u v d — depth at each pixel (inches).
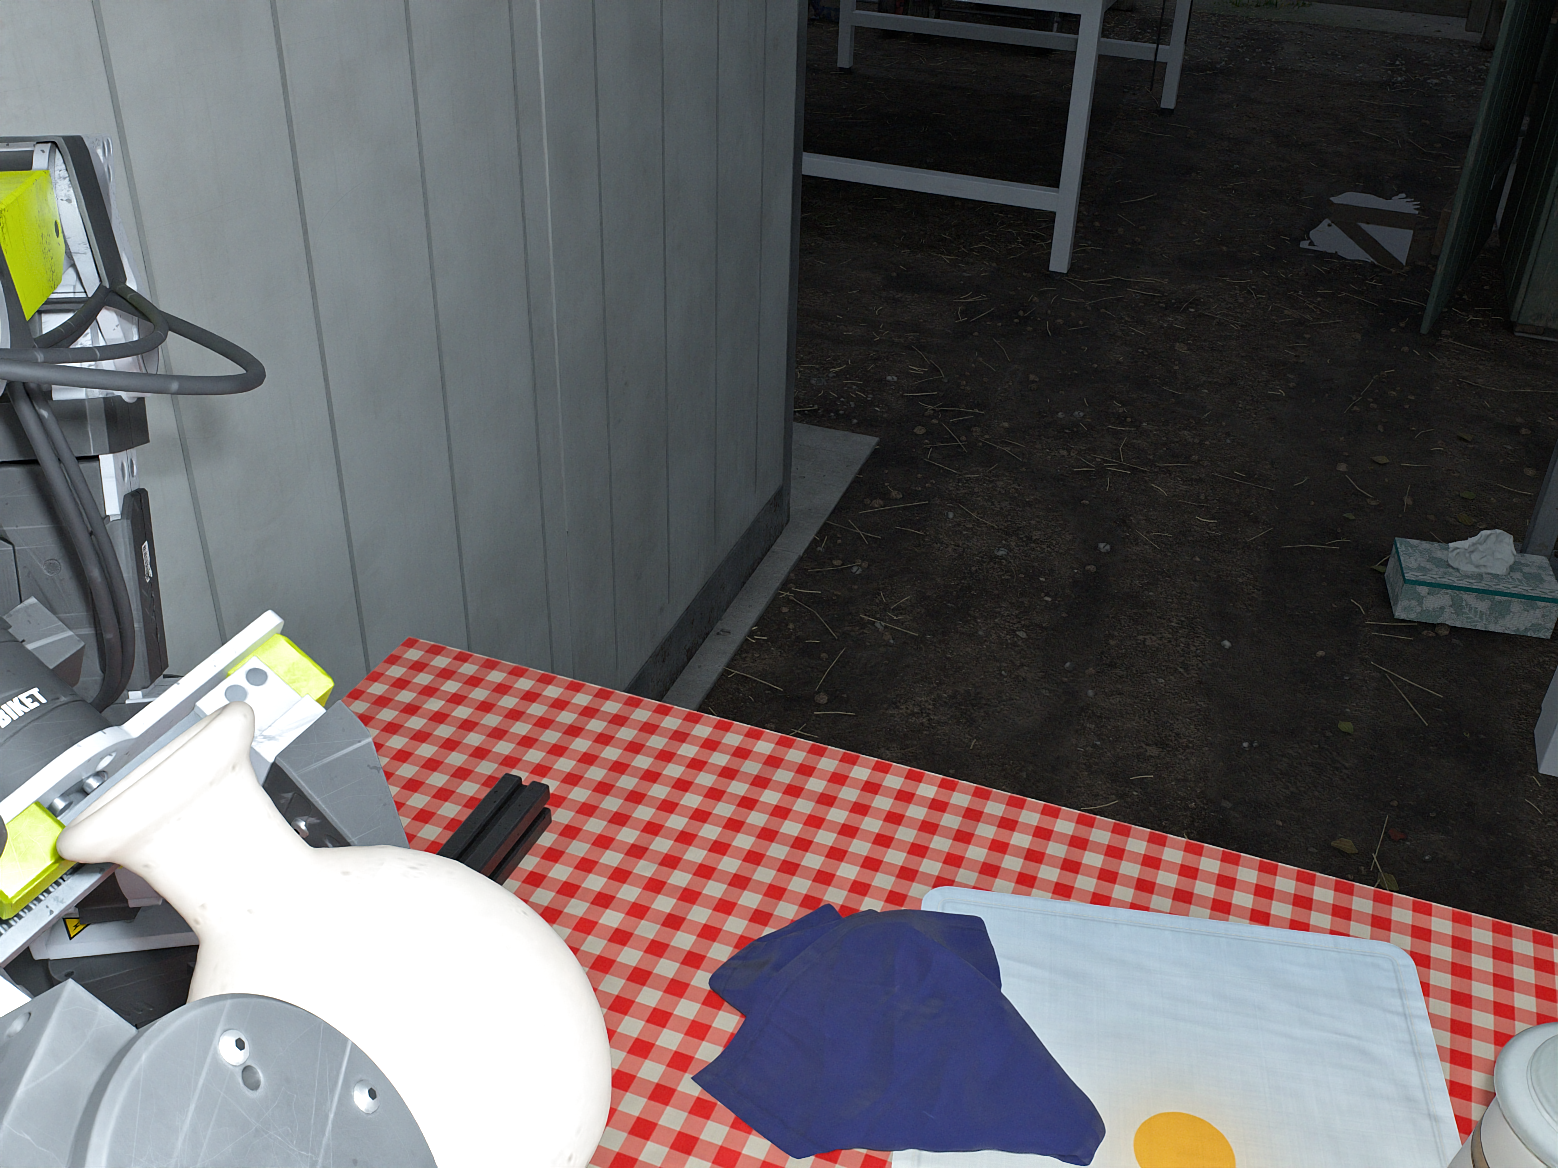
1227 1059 29.77
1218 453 122.75
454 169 57.24
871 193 176.75
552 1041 13.92
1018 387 132.25
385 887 13.98
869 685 94.44
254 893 13.79
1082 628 100.51
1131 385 133.48
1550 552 106.85
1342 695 94.91
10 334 17.67
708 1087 28.83
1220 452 122.92
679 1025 30.17
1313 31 260.42
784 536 108.93
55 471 18.81
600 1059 14.59
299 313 49.93
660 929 32.38
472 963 13.73
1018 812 35.95
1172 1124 28.42
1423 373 137.75
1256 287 154.75
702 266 83.86
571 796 35.96
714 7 77.89
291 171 47.98
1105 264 159.21
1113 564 107.52
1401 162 194.34
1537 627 100.62
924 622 100.45
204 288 45.21
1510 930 33.04
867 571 105.75
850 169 157.17
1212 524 112.72
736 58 82.27
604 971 31.32
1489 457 123.76
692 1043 29.79
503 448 65.76
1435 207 179.42
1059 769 87.90
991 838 35.14
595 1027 14.67
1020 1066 28.31
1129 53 208.78
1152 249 163.18
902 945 30.11
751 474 100.05
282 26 46.09
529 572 70.82
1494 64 128.99
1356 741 90.88
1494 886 80.53
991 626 100.26
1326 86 227.65
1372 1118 28.64
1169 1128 28.34
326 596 54.94
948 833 35.25
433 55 54.27
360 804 16.40
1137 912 33.17
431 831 34.78
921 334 141.73
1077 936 32.50
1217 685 95.35
